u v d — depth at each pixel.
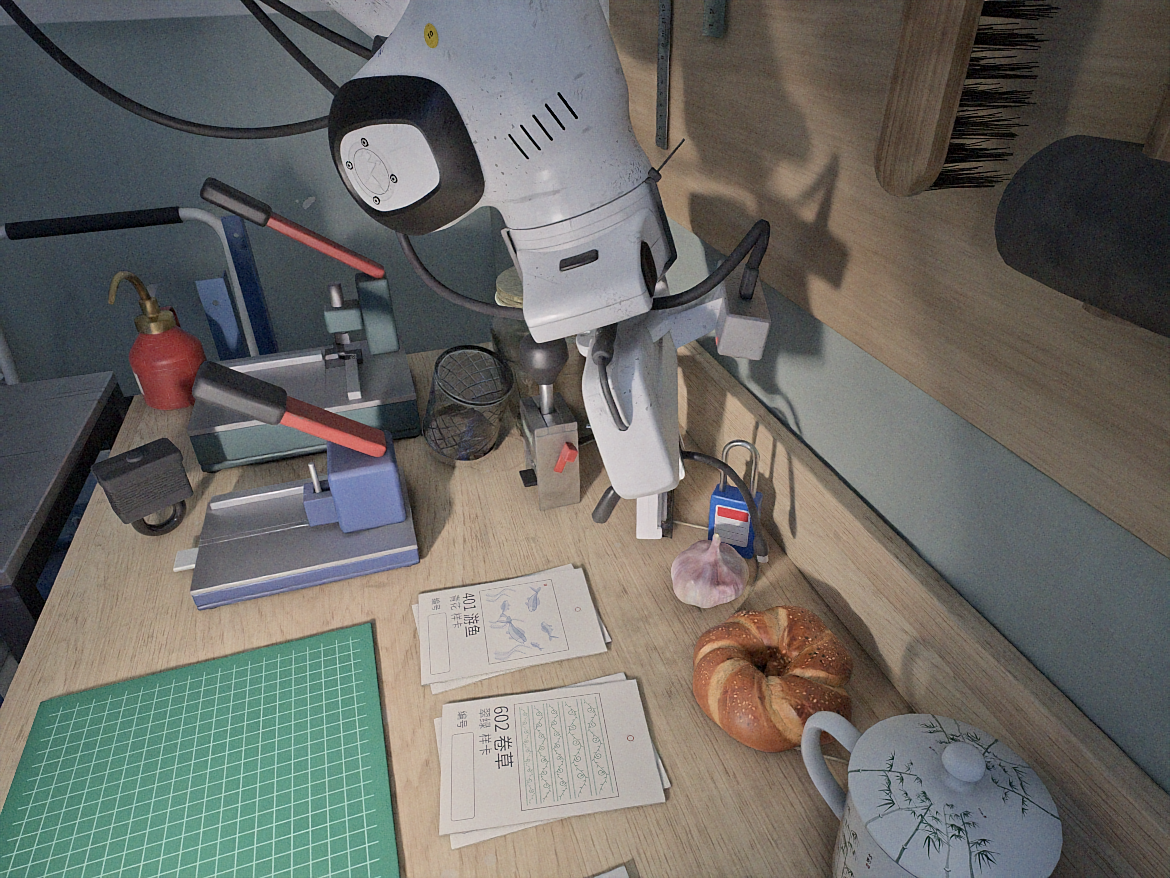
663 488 0.412
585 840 0.423
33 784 0.459
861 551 0.513
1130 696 0.357
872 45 0.424
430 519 0.675
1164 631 0.334
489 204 0.424
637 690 0.507
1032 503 0.392
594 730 0.481
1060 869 0.390
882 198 0.439
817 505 0.559
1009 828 0.316
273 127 0.518
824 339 0.550
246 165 1.650
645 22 0.717
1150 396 0.305
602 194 0.389
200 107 1.571
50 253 1.626
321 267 1.804
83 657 0.549
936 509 0.465
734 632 0.509
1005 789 0.329
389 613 0.578
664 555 0.625
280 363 0.826
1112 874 0.358
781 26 0.505
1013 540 0.409
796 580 0.595
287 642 0.552
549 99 0.363
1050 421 0.354
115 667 0.540
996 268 0.368
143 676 0.532
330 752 0.472
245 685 0.519
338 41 0.531
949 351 0.409
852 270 0.478
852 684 0.509
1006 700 0.405
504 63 0.357
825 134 0.480
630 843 0.421
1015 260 0.286
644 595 0.586
